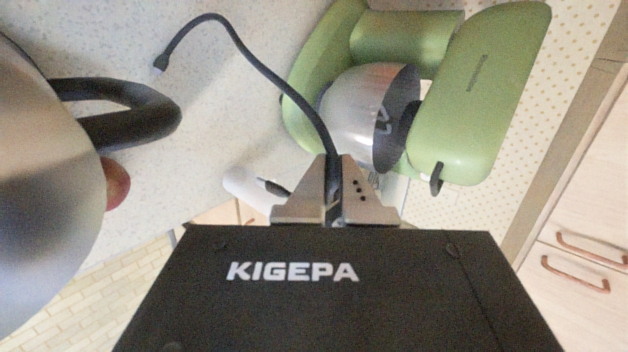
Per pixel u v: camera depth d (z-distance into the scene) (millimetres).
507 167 787
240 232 109
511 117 322
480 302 82
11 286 78
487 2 689
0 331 84
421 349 72
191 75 325
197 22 276
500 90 330
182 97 325
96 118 110
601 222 444
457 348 72
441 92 365
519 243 595
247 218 719
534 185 692
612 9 559
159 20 280
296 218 119
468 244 100
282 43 424
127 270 1234
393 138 544
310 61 444
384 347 72
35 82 76
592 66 574
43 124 77
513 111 324
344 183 147
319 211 122
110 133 110
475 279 88
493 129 317
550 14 358
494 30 369
